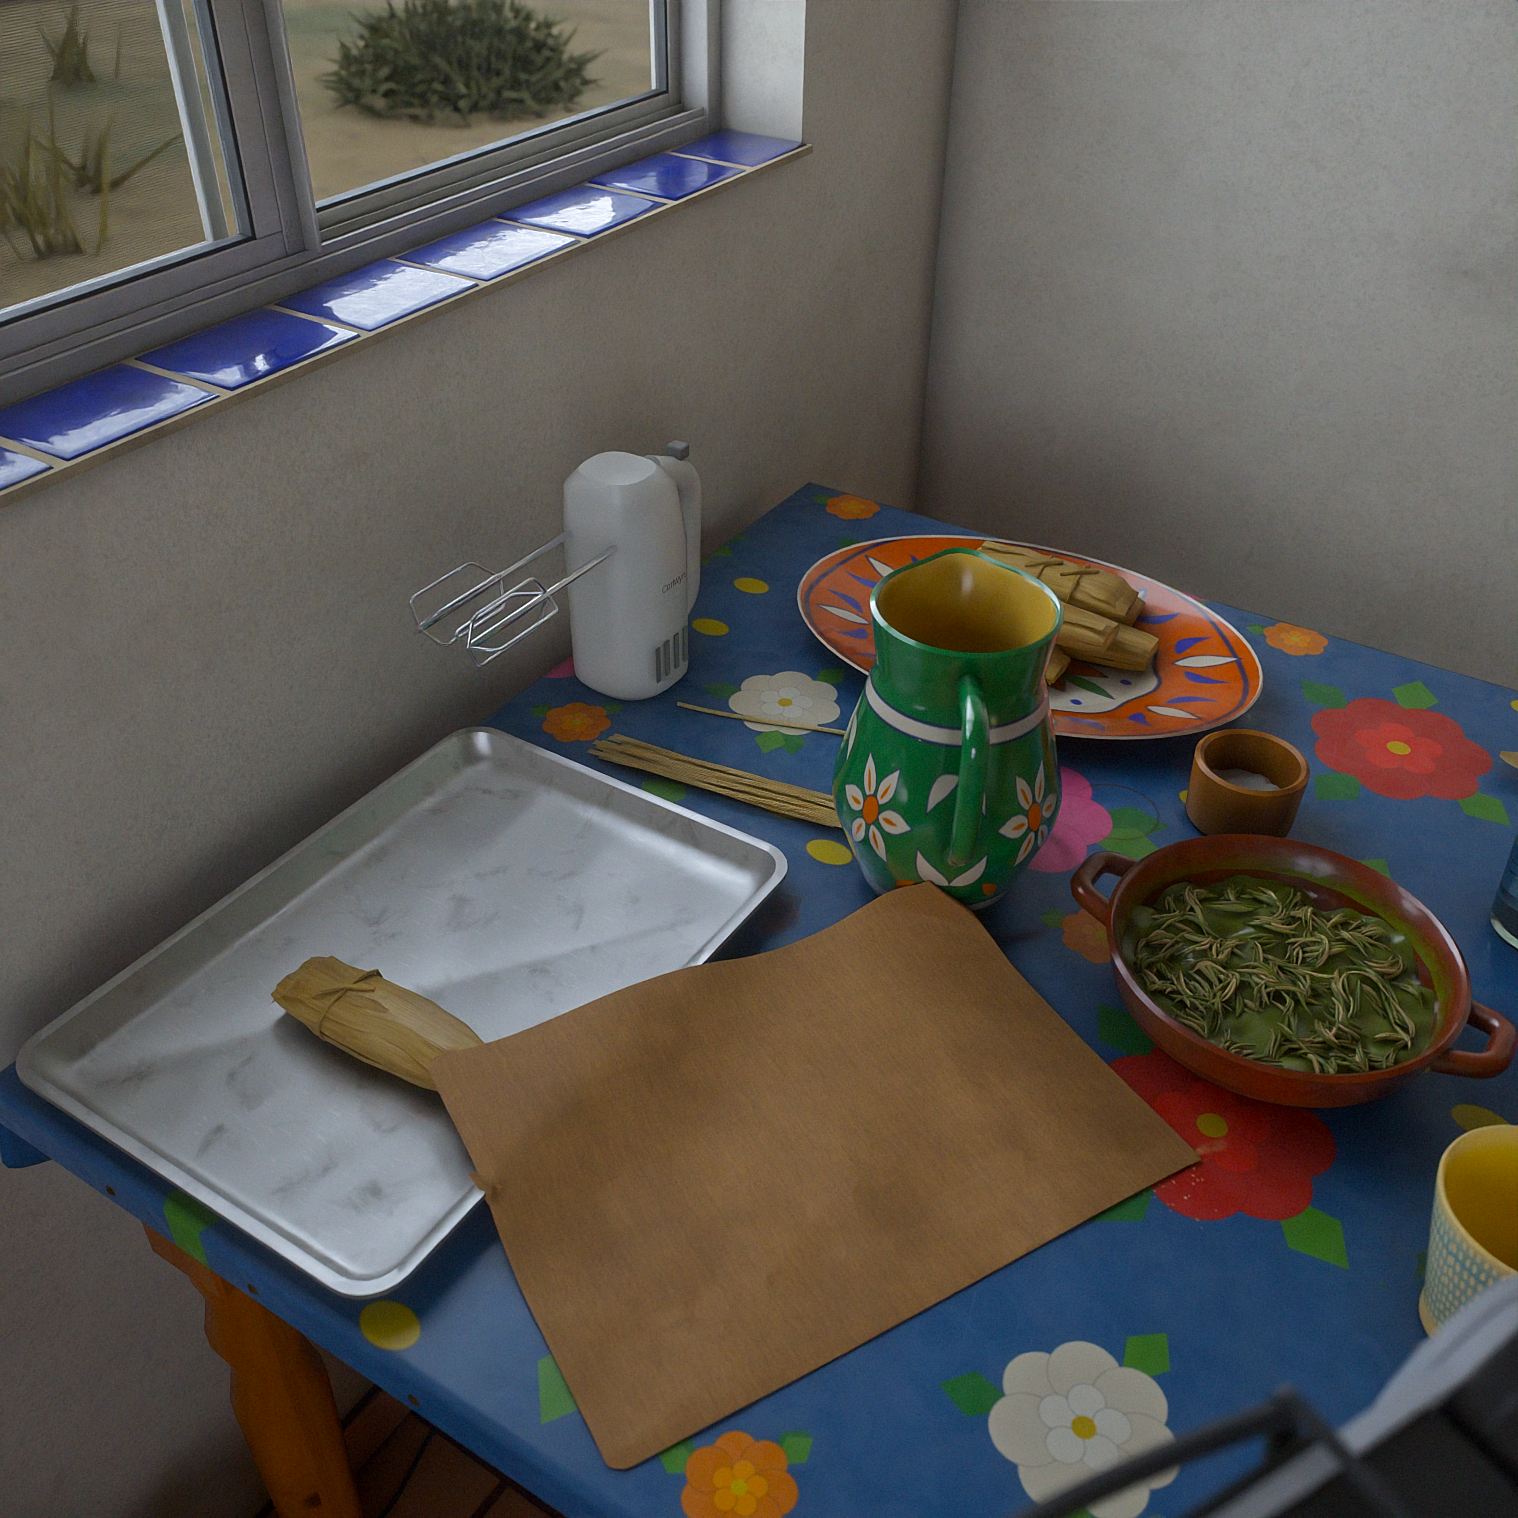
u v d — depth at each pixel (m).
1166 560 1.661
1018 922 0.944
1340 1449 0.298
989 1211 0.768
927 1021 0.873
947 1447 0.668
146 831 0.934
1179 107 1.409
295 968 0.901
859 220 1.448
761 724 1.113
